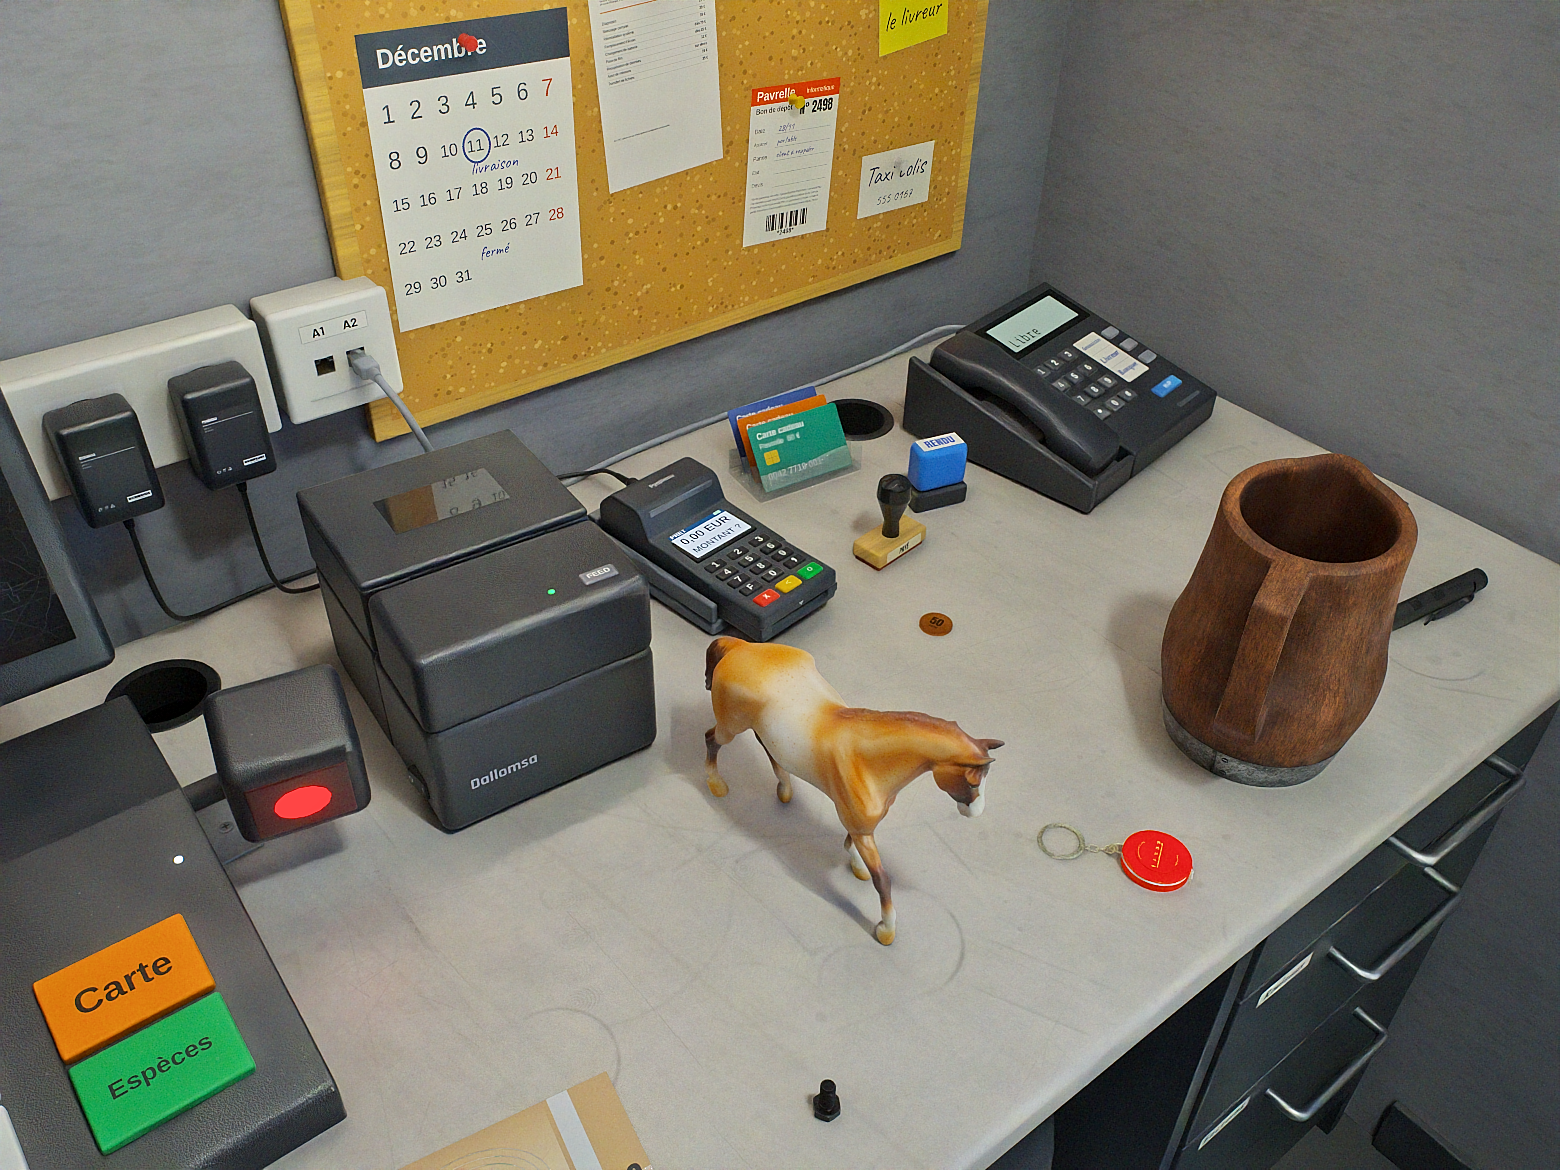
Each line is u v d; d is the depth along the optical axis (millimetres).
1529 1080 1252
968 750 639
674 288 1069
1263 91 1089
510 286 970
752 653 728
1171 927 741
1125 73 1188
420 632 711
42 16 721
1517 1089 1267
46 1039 615
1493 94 951
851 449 1128
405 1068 662
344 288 880
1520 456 1032
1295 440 1155
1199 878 768
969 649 924
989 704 880
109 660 674
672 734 851
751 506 1057
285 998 645
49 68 735
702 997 697
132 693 881
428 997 694
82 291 803
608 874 760
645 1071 663
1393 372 1089
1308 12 1035
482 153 904
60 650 659
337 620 842
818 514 1050
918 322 1301
